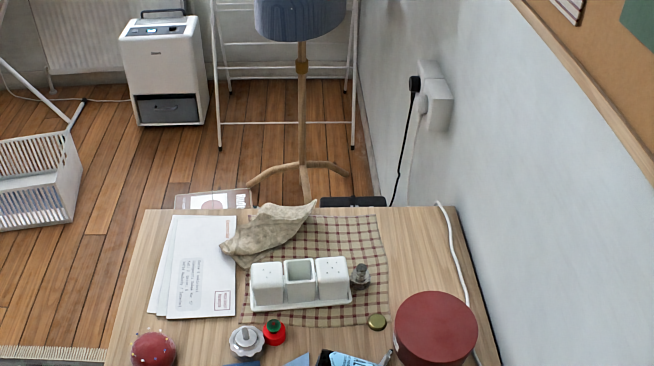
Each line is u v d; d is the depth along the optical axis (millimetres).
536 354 625
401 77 1511
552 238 591
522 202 680
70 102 2583
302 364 725
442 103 997
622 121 417
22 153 2254
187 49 2104
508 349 719
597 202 490
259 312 795
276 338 740
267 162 2231
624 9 402
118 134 2367
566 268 555
